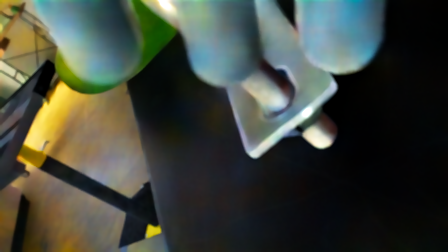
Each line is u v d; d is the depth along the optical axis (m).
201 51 0.075
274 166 0.148
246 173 0.157
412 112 0.119
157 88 0.266
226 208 0.155
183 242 0.163
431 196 0.102
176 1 0.073
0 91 5.000
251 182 0.153
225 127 0.185
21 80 5.007
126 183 2.237
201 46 0.074
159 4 0.101
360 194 0.117
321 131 0.131
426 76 0.122
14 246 2.815
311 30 0.066
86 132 3.191
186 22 0.073
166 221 0.179
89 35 0.068
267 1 0.159
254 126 0.122
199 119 0.206
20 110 1.256
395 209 0.107
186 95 0.230
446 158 0.105
